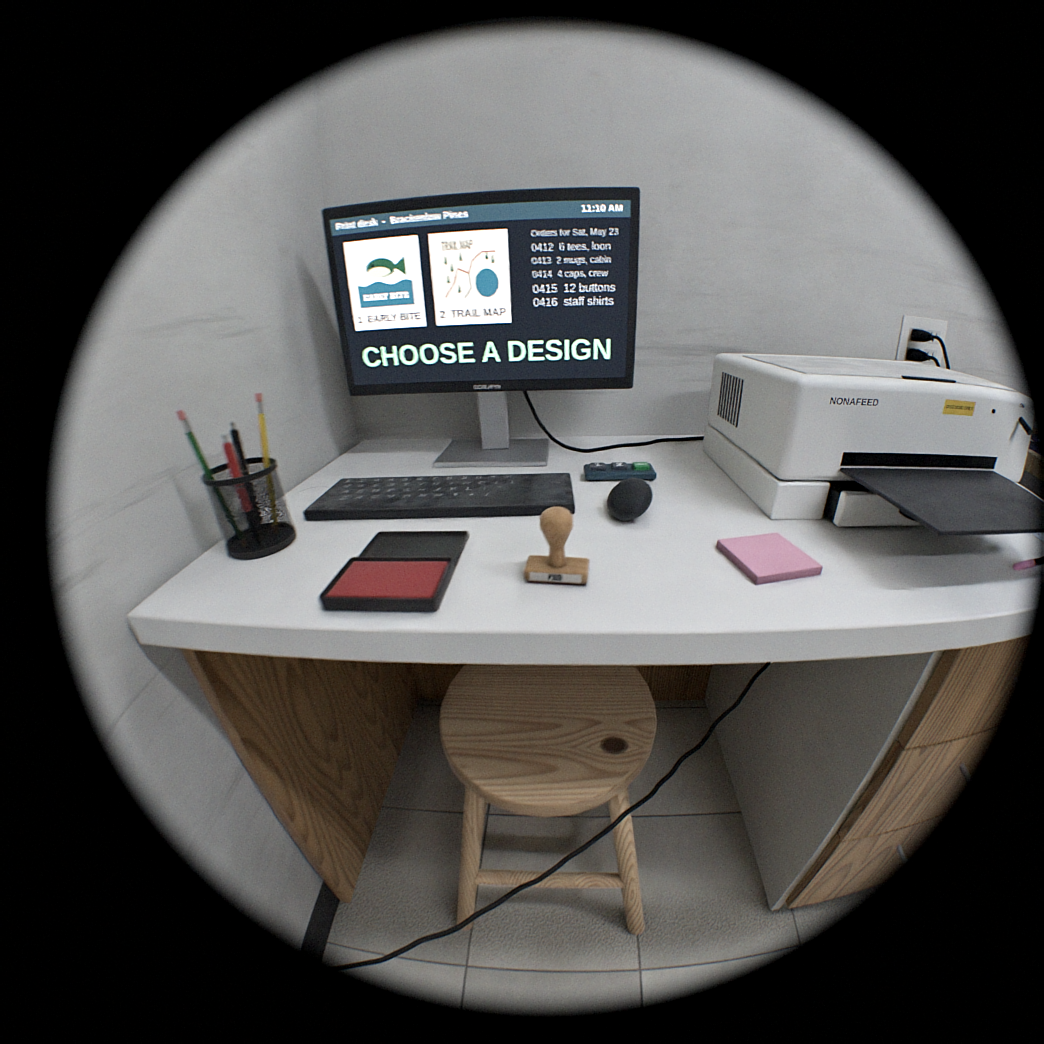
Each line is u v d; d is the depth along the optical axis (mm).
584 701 655
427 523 547
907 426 469
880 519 492
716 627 354
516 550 478
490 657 370
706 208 724
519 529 525
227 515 462
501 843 855
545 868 807
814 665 645
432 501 570
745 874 768
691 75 624
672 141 679
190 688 465
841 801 543
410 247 632
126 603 385
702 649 358
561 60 625
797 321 799
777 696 763
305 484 691
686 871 786
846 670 562
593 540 495
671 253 761
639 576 426
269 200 585
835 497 502
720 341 823
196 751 461
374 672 931
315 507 563
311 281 725
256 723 543
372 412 909
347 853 751
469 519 554
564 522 387
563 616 373
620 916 718
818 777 609
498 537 507
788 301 784
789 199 707
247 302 565
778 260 754
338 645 372
